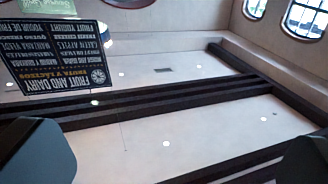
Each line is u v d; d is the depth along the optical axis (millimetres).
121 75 5997
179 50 7801
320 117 5099
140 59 6962
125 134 4218
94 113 4198
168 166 3731
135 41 6892
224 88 5728
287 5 6441
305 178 58
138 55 7182
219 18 8469
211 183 3562
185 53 7800
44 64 2397
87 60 2560
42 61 2370
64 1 4171
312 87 5692
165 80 6085
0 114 4060
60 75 2541
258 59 7018
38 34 2201
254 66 7266
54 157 57
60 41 2319
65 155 62
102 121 4267
